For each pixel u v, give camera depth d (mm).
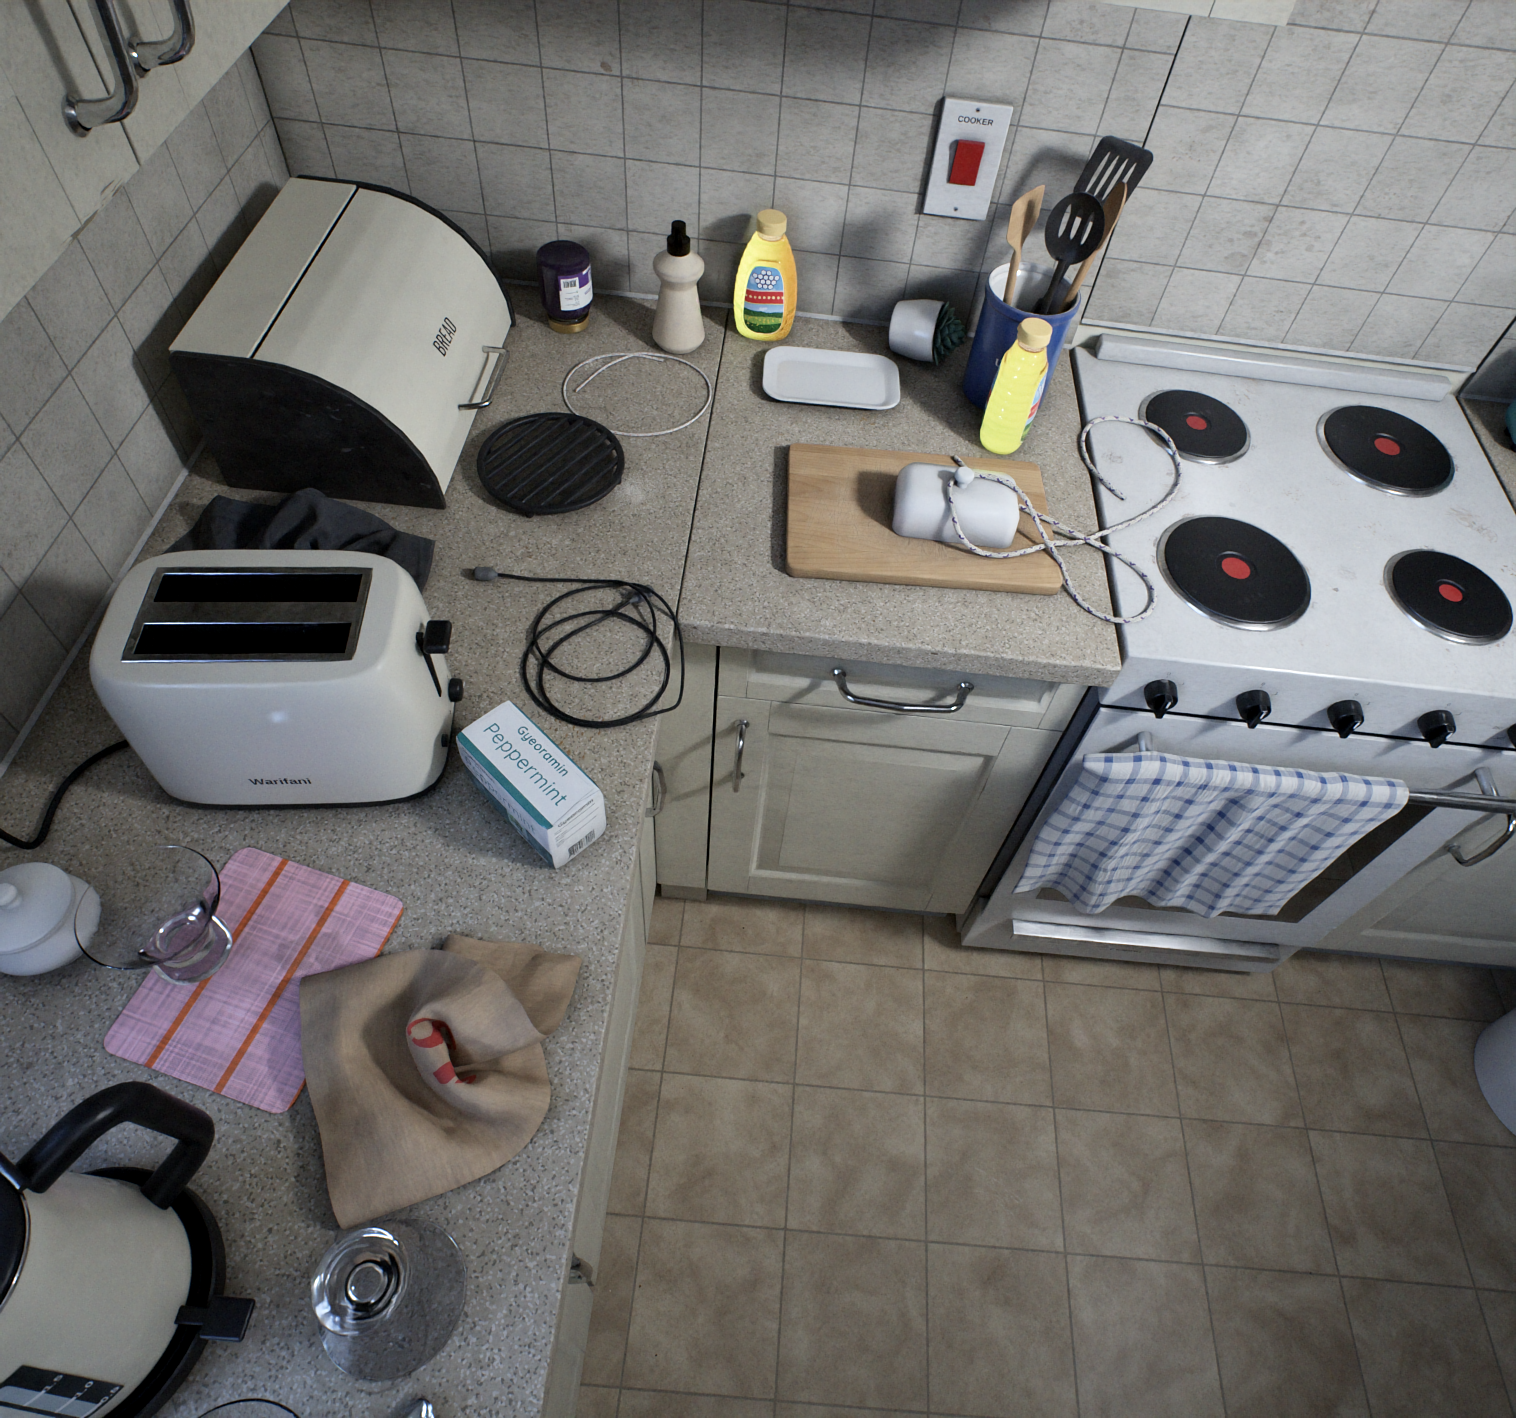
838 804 1511
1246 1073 1816
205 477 1199
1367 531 1322
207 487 1190
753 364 1415
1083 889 1455
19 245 511
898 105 1248
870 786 1464
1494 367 1483
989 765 1401
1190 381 1481
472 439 1277
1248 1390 1530
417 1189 767
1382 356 1481
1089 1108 1757
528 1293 745
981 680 1253
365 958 879
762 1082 1736
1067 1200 1666
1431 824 1401
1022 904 1685
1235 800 1274
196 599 895
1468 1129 1791
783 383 1385
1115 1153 1716
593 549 1185
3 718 950
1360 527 1325
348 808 963
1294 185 1293
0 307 503
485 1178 788
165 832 932
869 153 1298
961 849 1595
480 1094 782
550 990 860
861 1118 1715
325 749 877
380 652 839
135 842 924
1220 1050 1837
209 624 841
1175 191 1310
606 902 931
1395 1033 1885
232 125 1223
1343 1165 1736
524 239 1425
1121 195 1193
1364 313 1428
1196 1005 1884
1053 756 1406
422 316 1203
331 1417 692
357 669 827
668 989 1817
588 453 1280
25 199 512
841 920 1923
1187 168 1285
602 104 1270
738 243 1409
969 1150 1699
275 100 1292
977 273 1422
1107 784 1252
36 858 907
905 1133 1707
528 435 1290
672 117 1278
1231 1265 1629
